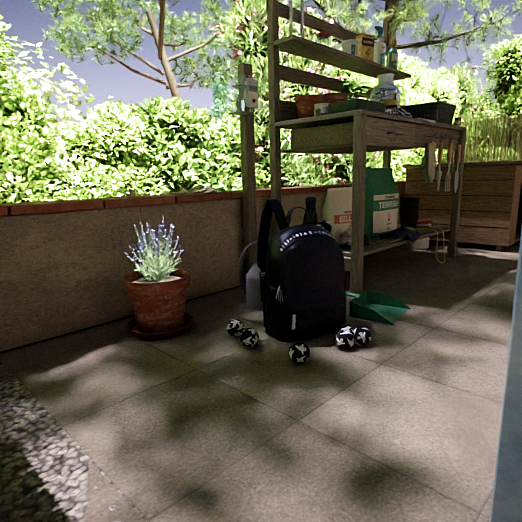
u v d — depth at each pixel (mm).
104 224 1622
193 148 2554
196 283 1984
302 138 2052
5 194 1793
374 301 1816
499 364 1225
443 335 1452
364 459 835
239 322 1477
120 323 1668
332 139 1930
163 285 1452
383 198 2381
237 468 820
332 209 2123
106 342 1476
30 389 1156
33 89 1887
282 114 2167
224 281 2111
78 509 728
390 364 1245
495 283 2096
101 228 1615
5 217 1377
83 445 905
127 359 1333
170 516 708
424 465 813
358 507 716
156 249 1464
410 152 4377
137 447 893
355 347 1374
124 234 1687
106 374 1234
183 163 2463
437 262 2615
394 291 2007
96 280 1628
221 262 2080
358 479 781
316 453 857
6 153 1870
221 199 2014
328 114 1868
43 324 1508
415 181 3233
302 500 735
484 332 1470
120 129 2279
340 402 1046
